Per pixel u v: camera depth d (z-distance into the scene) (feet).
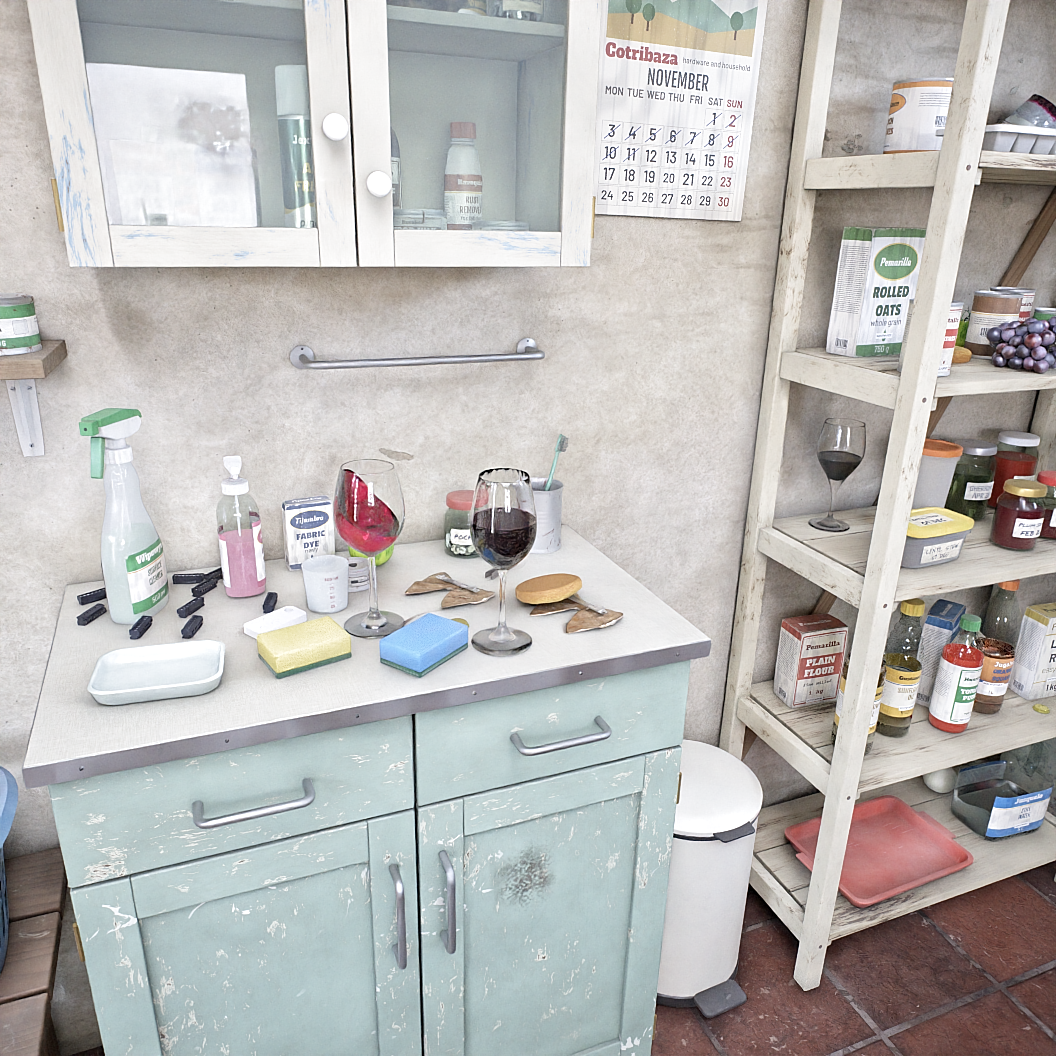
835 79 4.597
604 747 3.650
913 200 5.058
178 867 3.070
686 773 5.071
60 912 3.975
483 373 4.404
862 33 4.566
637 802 3.875
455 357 4.049
